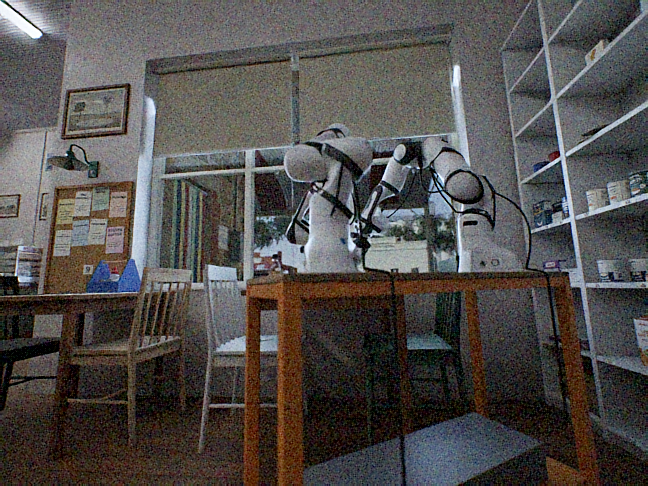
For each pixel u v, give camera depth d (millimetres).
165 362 2024
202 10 2418
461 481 702
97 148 2342
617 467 1104
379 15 2226
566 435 1340
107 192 2259
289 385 474
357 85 2278
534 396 1738
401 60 2269
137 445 1358
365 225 1402
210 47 2357
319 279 526
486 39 2101
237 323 1717
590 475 836
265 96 2356
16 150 5365
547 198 1821
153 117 2475
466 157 2039
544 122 1721
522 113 1915
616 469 1093
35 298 1337
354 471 751
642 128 1192
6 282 1878
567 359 897
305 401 1642
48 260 2221
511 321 1818
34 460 1259
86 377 2070
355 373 1870
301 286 510
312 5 2306
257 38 2320
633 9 1359
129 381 1380
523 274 815
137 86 2383
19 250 4405
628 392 1280
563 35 1493
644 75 1333
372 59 2298
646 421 1257
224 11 2392
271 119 2317
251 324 793
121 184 2243
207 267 1412
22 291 4407
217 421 1580
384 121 2208
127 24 2485
